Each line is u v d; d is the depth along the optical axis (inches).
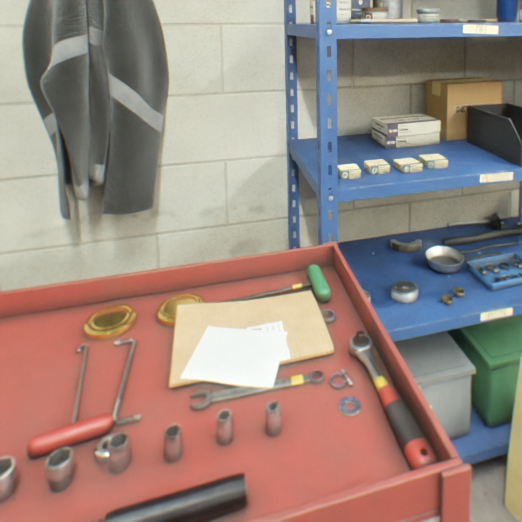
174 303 27.83
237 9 51.35
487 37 60.69
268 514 14.79
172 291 29.78
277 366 22.81
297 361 23.55
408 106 58.52
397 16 52.28
